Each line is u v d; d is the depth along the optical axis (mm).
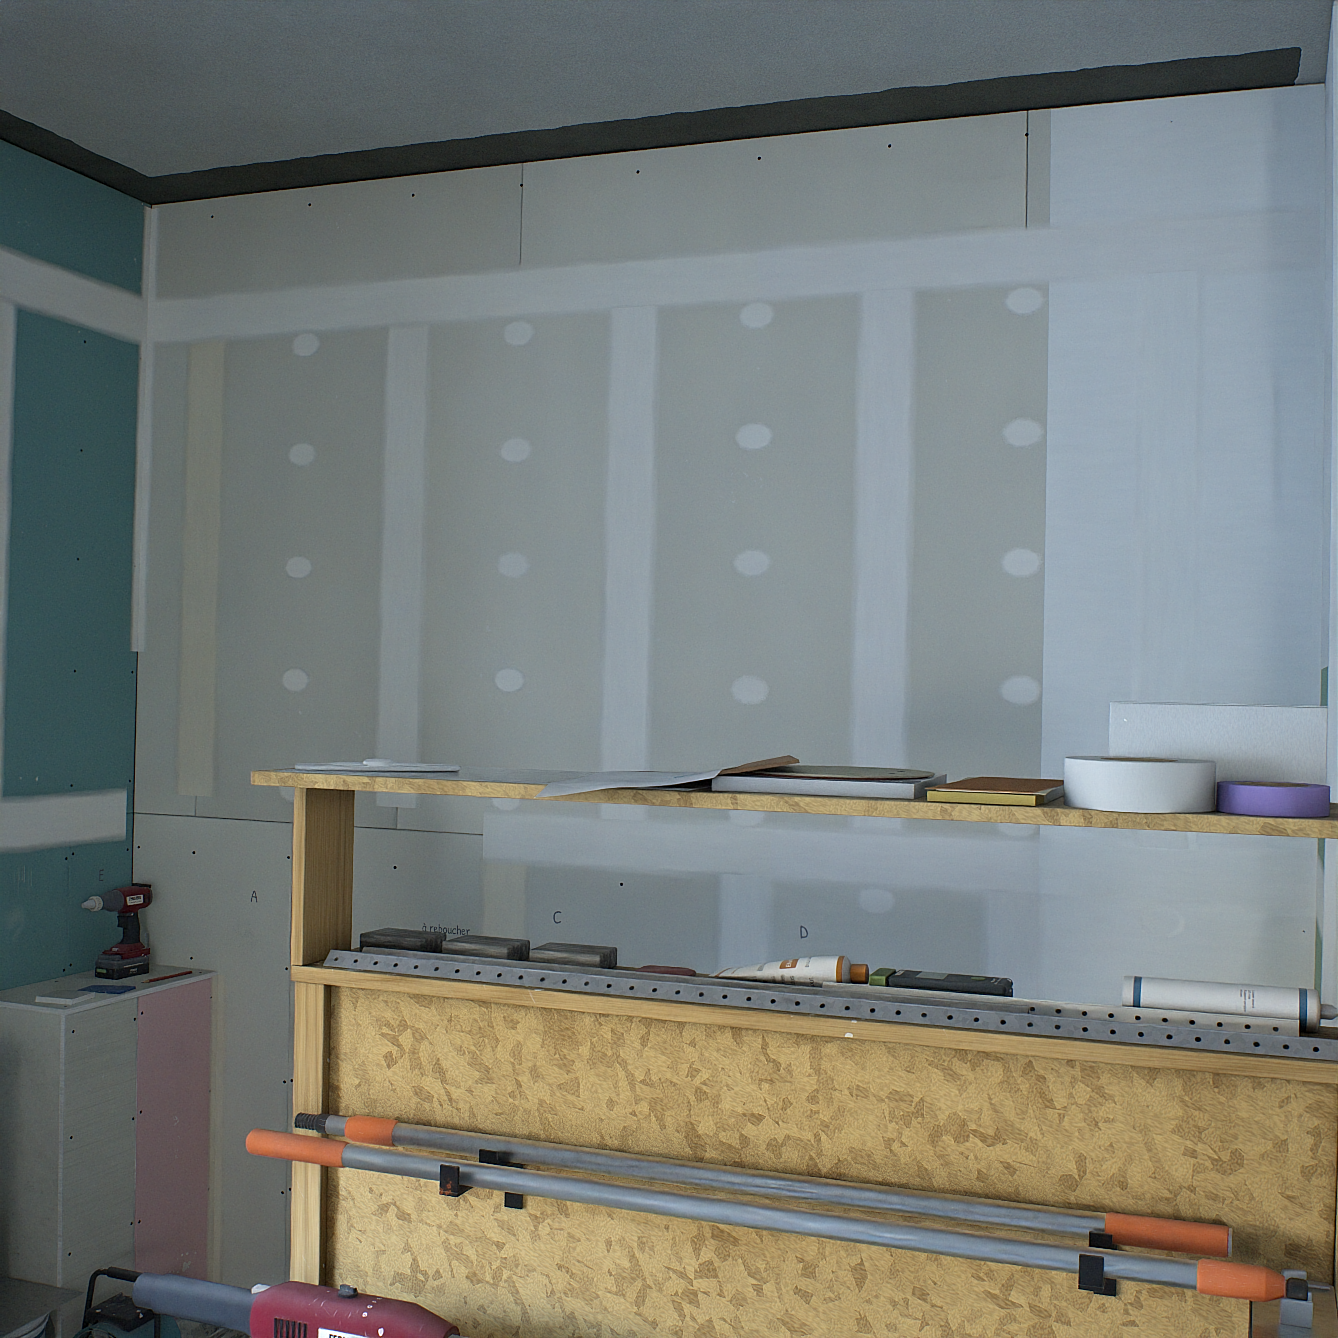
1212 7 2827
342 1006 2062
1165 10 2847
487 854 3777
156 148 3726
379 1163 1861
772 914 3525
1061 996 3298
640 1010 1894
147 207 4152
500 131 3577
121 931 4109
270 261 4030
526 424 3763
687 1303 1886
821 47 3064
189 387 4111
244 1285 4001
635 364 3666
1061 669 3311
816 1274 1830
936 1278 1781
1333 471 2760
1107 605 3280
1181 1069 1674
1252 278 3190
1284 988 1787
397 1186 2028
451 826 3814
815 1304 1830
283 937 3977
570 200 3734
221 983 4040
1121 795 1603
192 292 4114
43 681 3830
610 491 3682
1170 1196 1693
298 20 2982
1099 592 3287
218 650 4062
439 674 3832
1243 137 3200
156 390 4149
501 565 3778
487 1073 1986
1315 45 2976
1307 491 3146
